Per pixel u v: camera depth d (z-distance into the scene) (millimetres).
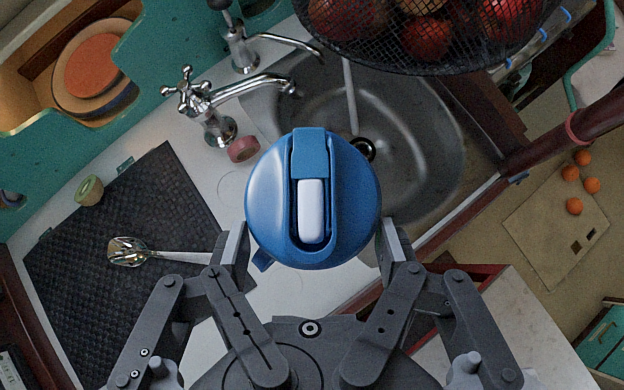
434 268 1036
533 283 1302
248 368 95
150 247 540
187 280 145
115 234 549
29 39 626
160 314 122
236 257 152
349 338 113
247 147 512
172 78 547
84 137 515
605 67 880
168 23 440
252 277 524
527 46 533
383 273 163
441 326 135
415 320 1018
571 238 1317
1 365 428
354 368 94
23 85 557
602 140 1378
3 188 461
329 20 316
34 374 475
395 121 698
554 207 1347
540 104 1025
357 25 287
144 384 99
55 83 559
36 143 446
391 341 104
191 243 536
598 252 1294
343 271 516
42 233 564
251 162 555
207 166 559
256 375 93
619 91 248
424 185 663
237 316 118
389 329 108
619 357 910
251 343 105
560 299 1278
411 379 97
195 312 141
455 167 559
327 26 332
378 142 697
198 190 554
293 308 512
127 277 535
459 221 482
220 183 553
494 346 103
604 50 857
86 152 549
